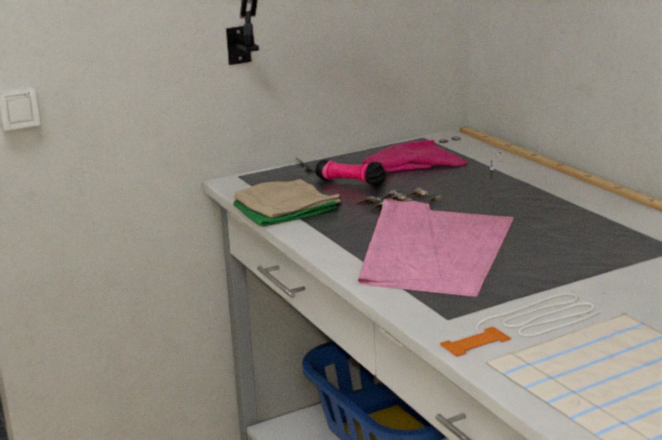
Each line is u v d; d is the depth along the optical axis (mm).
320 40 2580
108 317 2538
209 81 2472
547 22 2493
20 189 2335
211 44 2445
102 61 2333
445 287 1891
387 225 2173
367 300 1859
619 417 1470
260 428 2713
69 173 2377
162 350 2639
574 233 2104
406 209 2262
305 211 2250
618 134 2356
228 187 2465
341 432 2604
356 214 2259
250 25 2390
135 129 2420
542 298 1837
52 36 2263
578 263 1968
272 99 2567
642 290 1850
